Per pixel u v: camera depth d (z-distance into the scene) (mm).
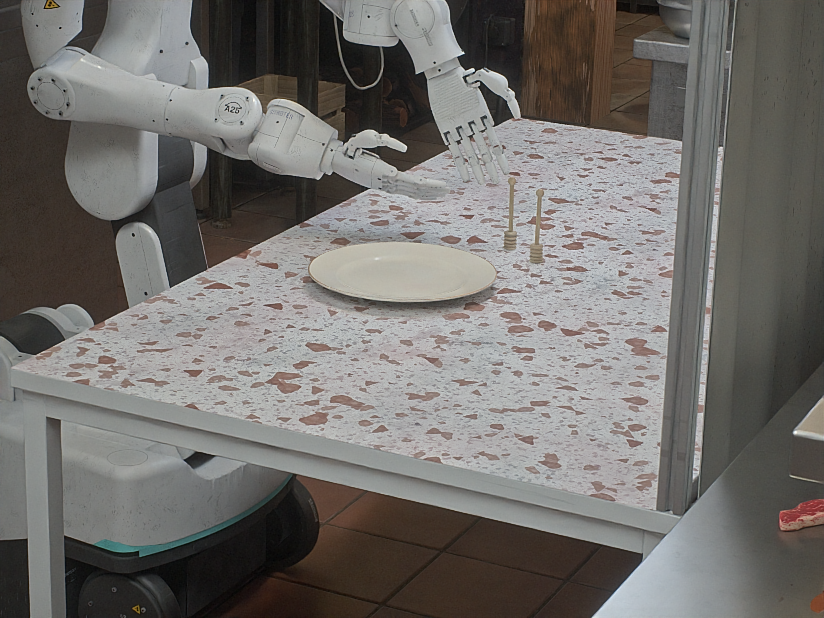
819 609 1770
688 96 2108
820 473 1002
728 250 2188
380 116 5999
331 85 5904
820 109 2422
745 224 2244
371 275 2975
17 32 4166
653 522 2262
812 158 2399
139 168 3344
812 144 2392
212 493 3431
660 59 4124
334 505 4118
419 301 2834
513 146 3724
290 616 3668
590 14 7031
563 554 3937
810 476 1005
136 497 3327
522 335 2777
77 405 2588
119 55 3320
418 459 2375
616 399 2566
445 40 3065
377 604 3727
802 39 2320
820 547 1888
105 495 3333
